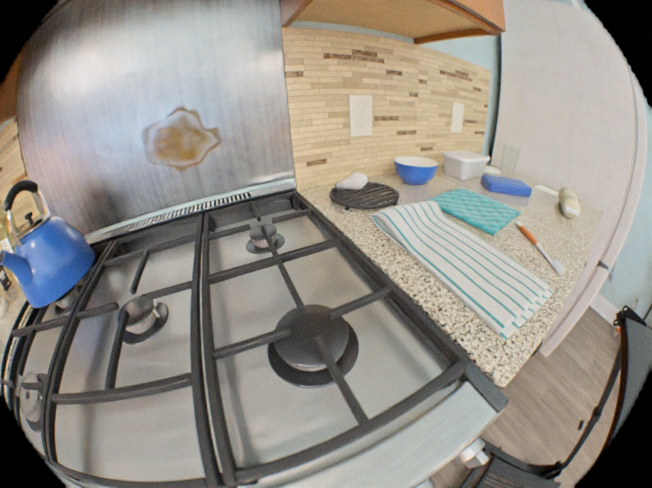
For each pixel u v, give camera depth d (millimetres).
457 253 347
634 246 640
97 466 95
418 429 154
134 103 381
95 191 421
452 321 247
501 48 695
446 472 570
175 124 449
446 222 436
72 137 334
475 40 633
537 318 222
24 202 304
